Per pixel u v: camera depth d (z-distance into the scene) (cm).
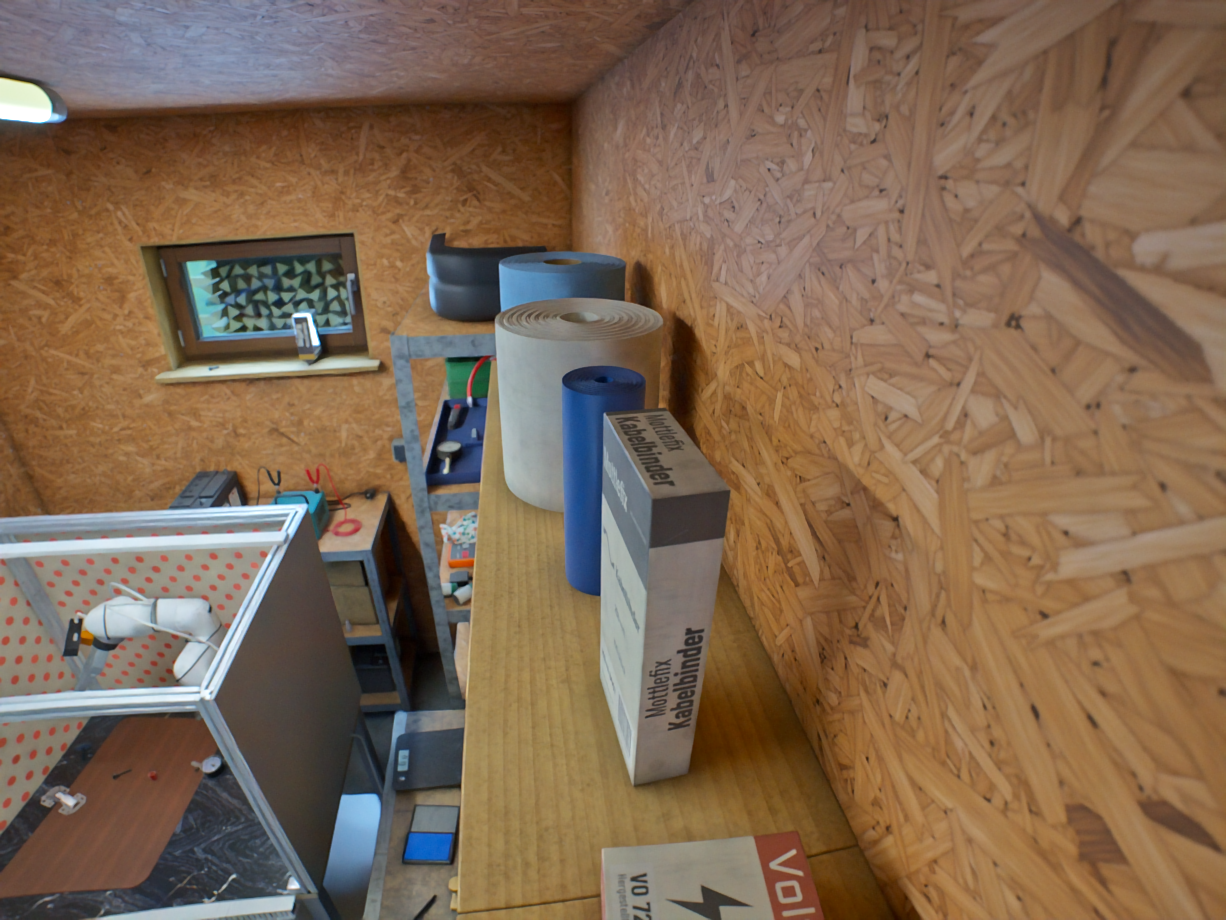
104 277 183.9
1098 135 17.0
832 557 37.3
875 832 31.8
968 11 21.8
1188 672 15.1
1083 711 18.5
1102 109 16.7
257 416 216.2
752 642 49.7
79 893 116.3
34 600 139.5
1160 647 15.9
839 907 30.1
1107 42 16.3
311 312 203.5
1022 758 21.2
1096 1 16.5
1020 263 20.9
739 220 50.1
